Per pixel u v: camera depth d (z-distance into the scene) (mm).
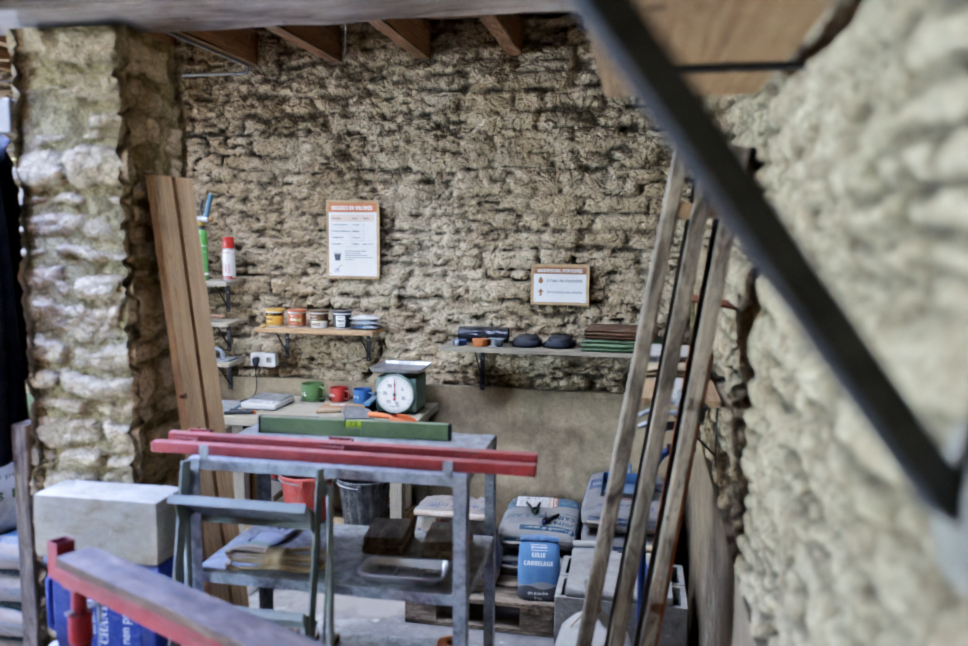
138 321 2476
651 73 572
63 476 2556
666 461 4256
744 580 1944
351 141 4463
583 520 3737
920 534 844
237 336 4729
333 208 4452
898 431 622
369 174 4445
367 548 2410
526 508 4164
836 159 1132
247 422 4066
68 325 2506
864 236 1027
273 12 2287
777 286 610
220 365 4479
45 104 2441
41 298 2513
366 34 4362
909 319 890
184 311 2577
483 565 2388
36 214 2488
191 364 2591
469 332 4241
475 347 4083
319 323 4397
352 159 4486
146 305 2521
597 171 4217
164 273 2503
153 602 1582
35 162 2447
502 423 4406
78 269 2480
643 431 4263
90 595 1762
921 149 799
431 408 4308
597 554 2103
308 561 2322
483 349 4063
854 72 1128
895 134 934
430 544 2368
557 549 3649
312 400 4440
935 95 790
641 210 4157
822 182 1268
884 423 620
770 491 1637
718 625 2439
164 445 2298
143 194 2476
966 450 640
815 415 1374
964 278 734
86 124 2421
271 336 4680
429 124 4344
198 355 2643
